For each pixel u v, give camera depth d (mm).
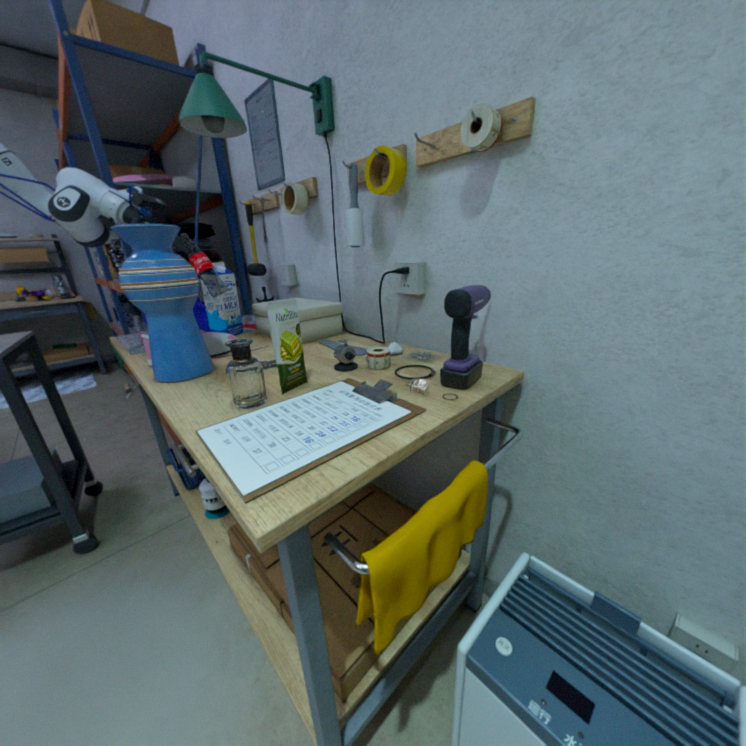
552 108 589
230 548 1055
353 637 725
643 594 702
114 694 853
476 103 680
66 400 2777
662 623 690
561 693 417
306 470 427
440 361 829
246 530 360
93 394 2878
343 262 1135
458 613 1002
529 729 410
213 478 427
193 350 787
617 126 533
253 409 616
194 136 1764
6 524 1145
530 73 599
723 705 424
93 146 1228
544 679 432
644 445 626
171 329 752
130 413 2472
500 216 707
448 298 608
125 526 1402
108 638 983
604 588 763
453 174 758
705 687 437
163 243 715
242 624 1002
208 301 1163
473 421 910
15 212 3104
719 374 524
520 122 616
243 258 1729
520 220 679
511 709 423
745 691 412
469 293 595
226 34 1280
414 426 527
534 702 411
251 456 458
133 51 1364
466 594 914
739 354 502
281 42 1063
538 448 789
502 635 483
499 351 795
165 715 808
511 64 617
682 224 509
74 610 1068
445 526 473
